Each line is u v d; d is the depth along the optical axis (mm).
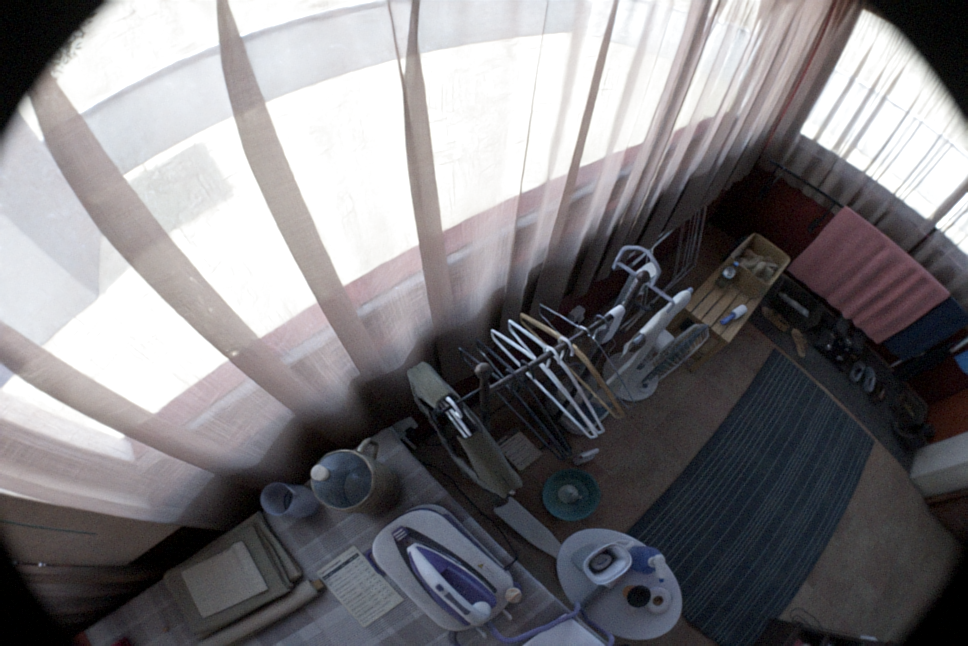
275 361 584
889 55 892
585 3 425
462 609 595
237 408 633
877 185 1458
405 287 765
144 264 317
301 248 494
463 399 666
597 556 934
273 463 825
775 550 1458
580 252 1256
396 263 686
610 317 802
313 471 624
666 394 1995
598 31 508
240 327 524
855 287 1832
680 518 1610
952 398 1581
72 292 271
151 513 581
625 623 921
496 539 1598
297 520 882
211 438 592
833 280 1960
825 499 1574
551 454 1828
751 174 2239
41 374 273
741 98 1067
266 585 726
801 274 2159
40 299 236
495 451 720
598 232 1155
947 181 1054
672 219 1660
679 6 510
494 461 712
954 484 1218
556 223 930
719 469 1737
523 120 597
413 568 684
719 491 1671
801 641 982
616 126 735
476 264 815
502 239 867
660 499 1668
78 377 314
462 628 685
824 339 2184
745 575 1407
